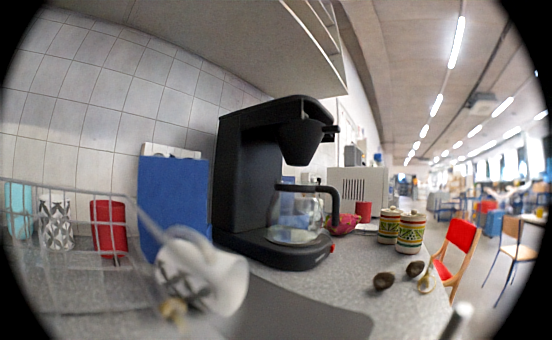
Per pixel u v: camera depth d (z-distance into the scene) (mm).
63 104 174
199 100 495
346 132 1855
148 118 373
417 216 318
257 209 446
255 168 443
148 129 375
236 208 391
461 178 4175
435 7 931
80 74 196
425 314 101
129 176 335
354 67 3019
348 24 2017
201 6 279
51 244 100
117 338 58
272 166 497
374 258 323
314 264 301
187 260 70
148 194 240
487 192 2362
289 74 594
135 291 145
